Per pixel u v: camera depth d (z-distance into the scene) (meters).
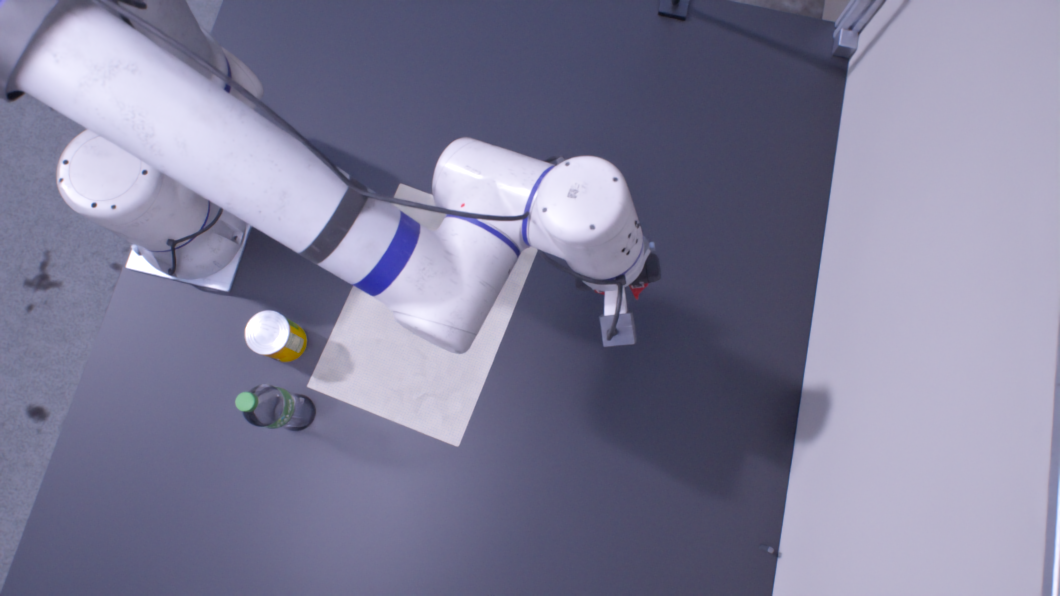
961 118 0.913
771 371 1.261
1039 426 0.647
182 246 1.184
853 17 1.344
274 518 1.200
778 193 1.338
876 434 0.948
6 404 2.029
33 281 2.112
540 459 1.225
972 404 0.754
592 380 1.256
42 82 0.563
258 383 1.251
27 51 0.545
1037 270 0.698
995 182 0.804
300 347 1.239
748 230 1.321
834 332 1.168
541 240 0.778
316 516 1.201
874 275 1.065
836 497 1.023
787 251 1.312
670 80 1.390
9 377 2.047
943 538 0.751
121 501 1.205
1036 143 0.746
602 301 1.288
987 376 0.739
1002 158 0.801
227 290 1.280
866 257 1.109
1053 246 0.683
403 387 1.251
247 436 1.231
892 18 1.226
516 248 0.796
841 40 1.371
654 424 1.239
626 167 1.348
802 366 1.264
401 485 1.213
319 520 1.200
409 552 1.189
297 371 1.257
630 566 1.186
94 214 1.015
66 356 2.062
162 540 1.191
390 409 1.242
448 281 0.747
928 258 0.916
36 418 2.021
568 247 0.732
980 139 0.856
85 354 2.063
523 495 1.211
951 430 0.781
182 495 1.208
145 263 1.290
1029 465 0.648
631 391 1.252
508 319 1.279
